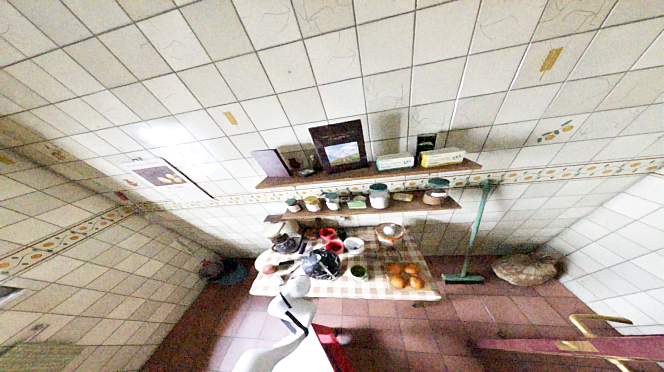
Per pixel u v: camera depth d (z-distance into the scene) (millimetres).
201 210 1205
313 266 775
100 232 1095
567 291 1169
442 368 940
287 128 685
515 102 566
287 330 1225
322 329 918
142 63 542
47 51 534
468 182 853
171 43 500
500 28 438
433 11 422
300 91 578
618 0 394
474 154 727
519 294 1198
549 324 1033
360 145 634
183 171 911
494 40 455
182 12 449
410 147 719
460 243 1359
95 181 1023
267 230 1004
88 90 616
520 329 1033
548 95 545
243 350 1158
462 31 446
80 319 965
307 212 895
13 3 454
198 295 1595
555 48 460
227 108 637
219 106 633
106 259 1098
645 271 818
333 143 613
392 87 553
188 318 1417
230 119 670
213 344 1219
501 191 888
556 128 624
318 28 457
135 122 706
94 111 677
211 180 956
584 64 482
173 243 1478
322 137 590
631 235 840
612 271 936
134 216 1267
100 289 1053
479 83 531
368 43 474
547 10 410
